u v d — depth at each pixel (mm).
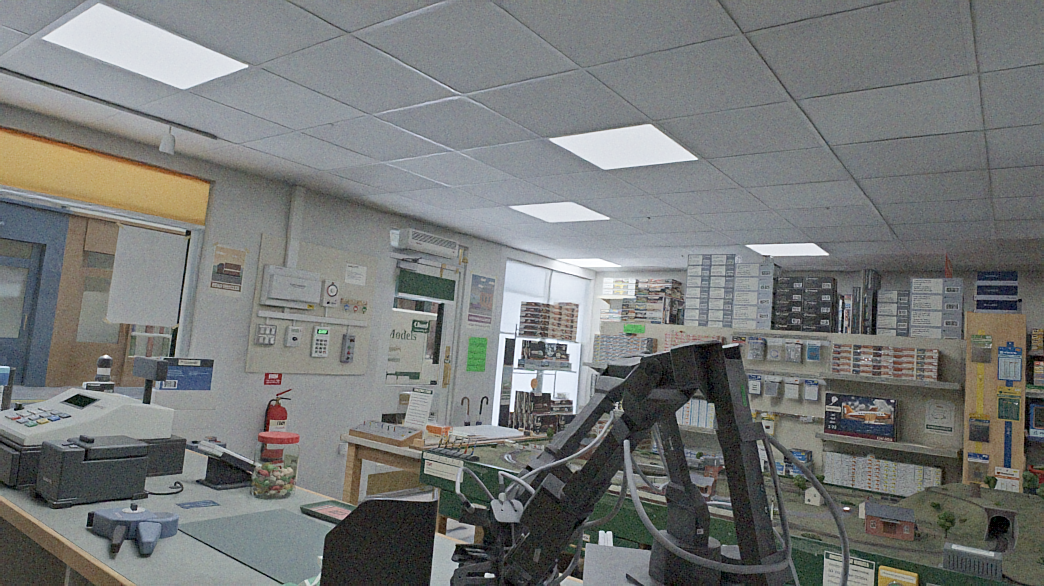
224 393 4454
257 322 4622
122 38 2510
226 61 2652
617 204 4577
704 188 3964
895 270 6317
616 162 3586
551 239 6256
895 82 2322
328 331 5070
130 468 1592
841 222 4529
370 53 2466
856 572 1959
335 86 2827
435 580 1239
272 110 3210
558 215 5121
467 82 2663
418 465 3153
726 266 5254
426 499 5633
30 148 3580
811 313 4827
